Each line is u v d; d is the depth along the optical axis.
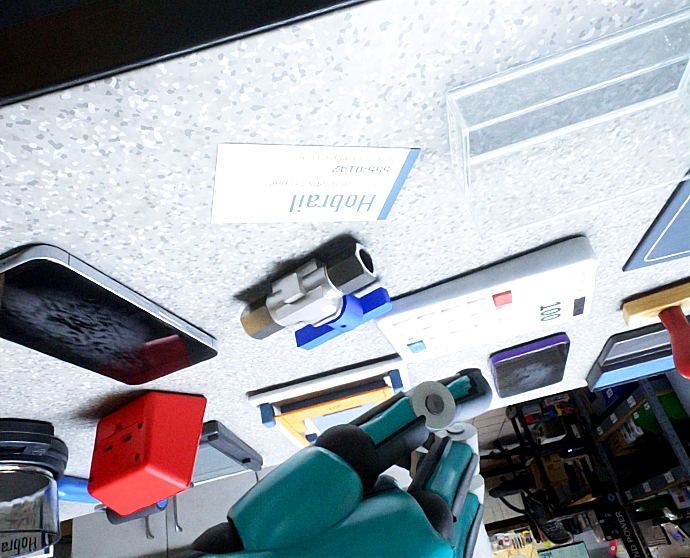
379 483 0.164
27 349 0.330
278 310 0.310
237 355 0.399
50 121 0.197
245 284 0.318
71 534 1.893
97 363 0.342
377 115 0.226
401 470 1.689
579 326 0.498
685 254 0.402
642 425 3.464
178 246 0.274
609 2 0.203
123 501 0.414
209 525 1.710
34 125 0.197
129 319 0.306
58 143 0.206
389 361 0.458
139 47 0.187
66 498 0.557
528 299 0.376
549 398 4.438
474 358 0.514
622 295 0.455
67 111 0.195
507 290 0.358
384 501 0.106
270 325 0.316
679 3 0.211
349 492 0.104
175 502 1.724
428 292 0.366
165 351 0.347
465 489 0.120
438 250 0.330
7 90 0.188
